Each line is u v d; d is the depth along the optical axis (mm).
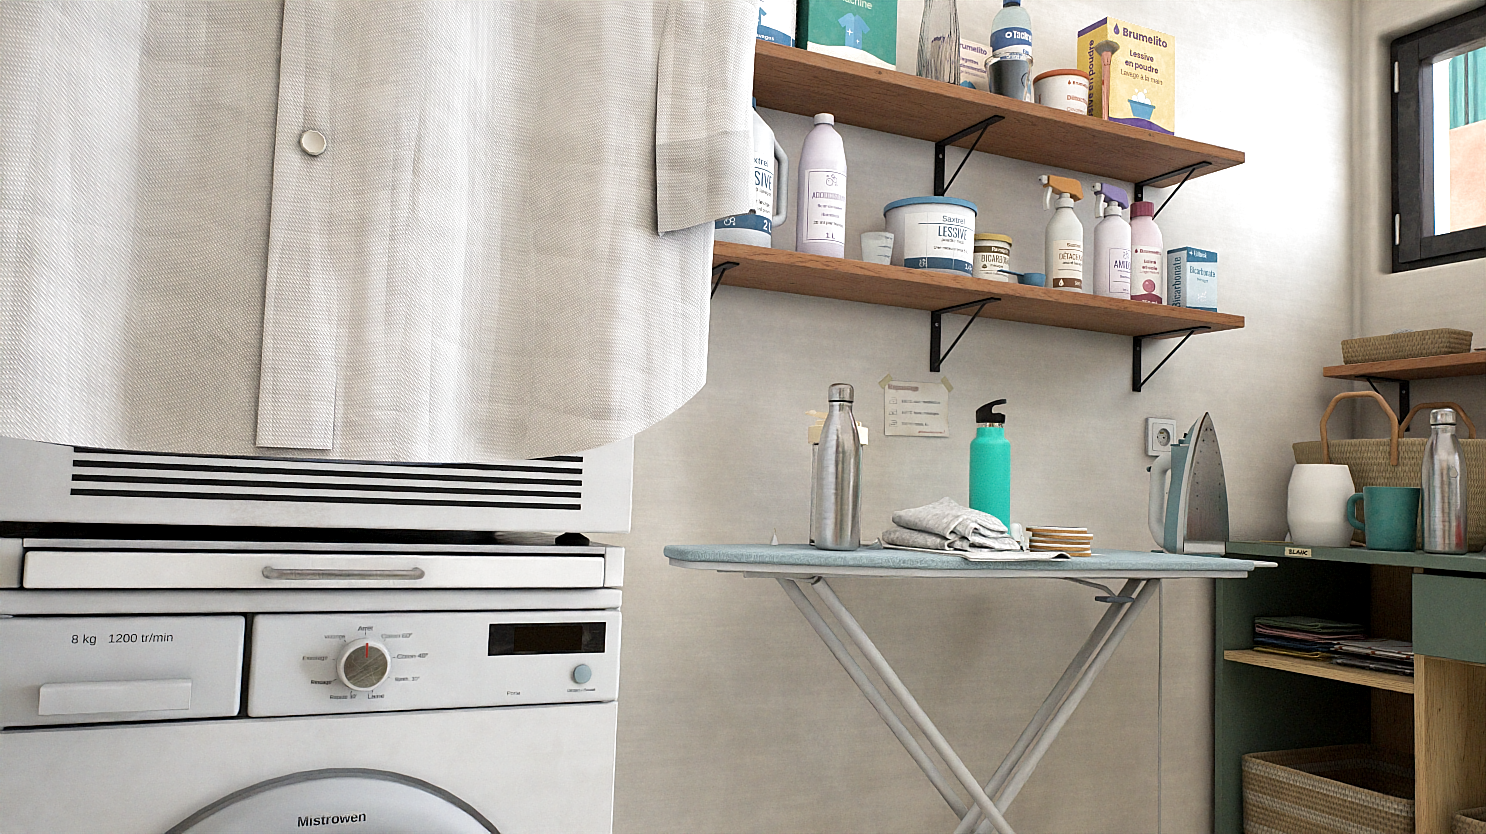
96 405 410
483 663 1139
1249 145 2535
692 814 1872
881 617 2051
